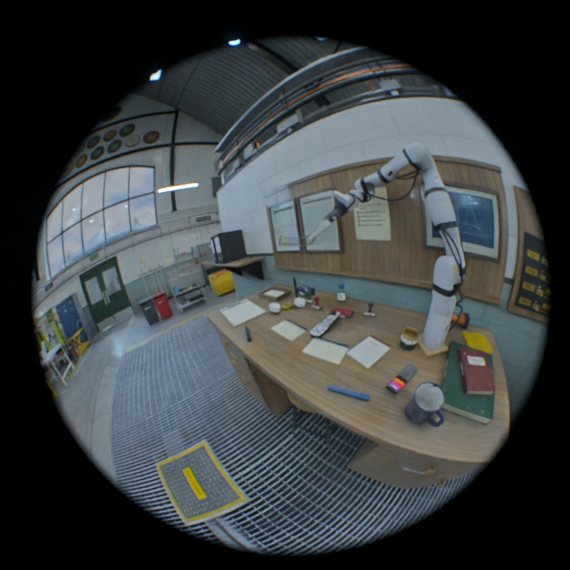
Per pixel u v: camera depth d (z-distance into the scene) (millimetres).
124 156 1797
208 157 4440
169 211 4178
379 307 777
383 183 469
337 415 318
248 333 711
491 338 286
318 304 871
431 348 405
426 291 609
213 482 452
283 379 464
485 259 300
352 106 382
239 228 1596
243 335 728
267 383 896
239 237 1550
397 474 239
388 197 562
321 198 813
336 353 536
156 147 2646
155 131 2144
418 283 609
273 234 1205
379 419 273
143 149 2274
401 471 221
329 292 1079
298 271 1217
